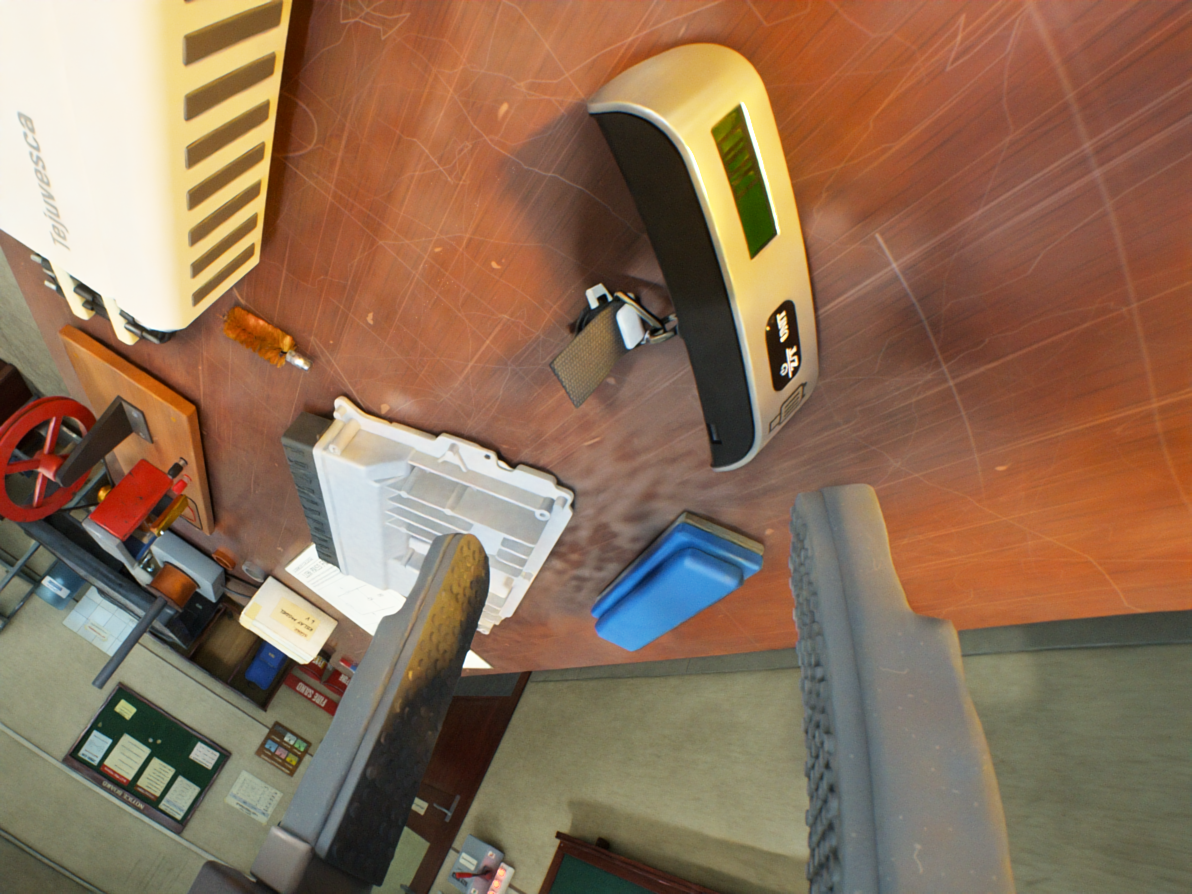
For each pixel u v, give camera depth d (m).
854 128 0.095
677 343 0.172
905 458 0.152
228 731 3.700
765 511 0.209
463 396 0.257
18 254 0.361
